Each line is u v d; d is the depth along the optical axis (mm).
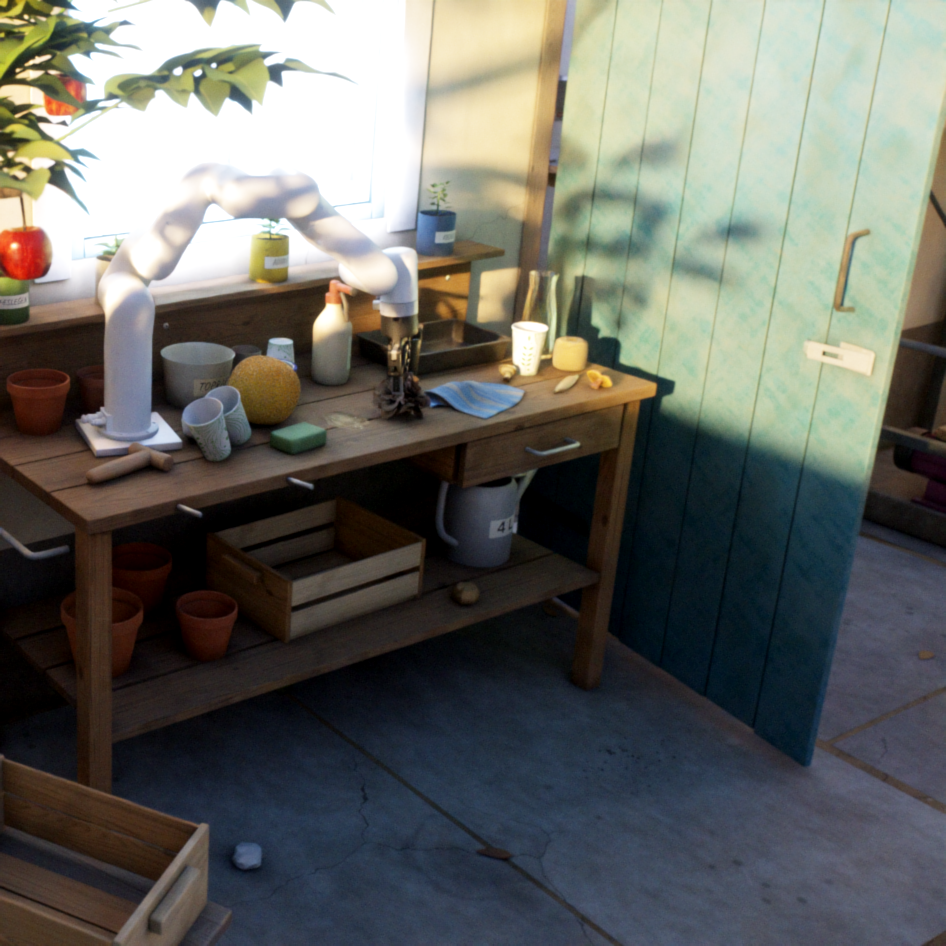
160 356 3008
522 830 2727
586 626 3189
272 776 2912
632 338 3235
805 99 2687
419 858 2648
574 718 3114
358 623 2910
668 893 2544
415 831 2728
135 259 2549
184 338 3026
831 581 2763
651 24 3058
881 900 2520
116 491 2423
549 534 3626
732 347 2941
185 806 2814
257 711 3157
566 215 3410
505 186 3430
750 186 2843
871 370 2610
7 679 3103
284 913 2503
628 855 2650
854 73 2575
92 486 2446
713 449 3029
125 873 1988
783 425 2834
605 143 3246
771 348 2841
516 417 2773
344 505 3178
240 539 3068
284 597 2802
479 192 3391
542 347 3017
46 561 3059
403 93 3165
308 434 2596
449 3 3163
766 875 2590
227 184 2445
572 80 3330
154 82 1117
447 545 3198
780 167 2764
